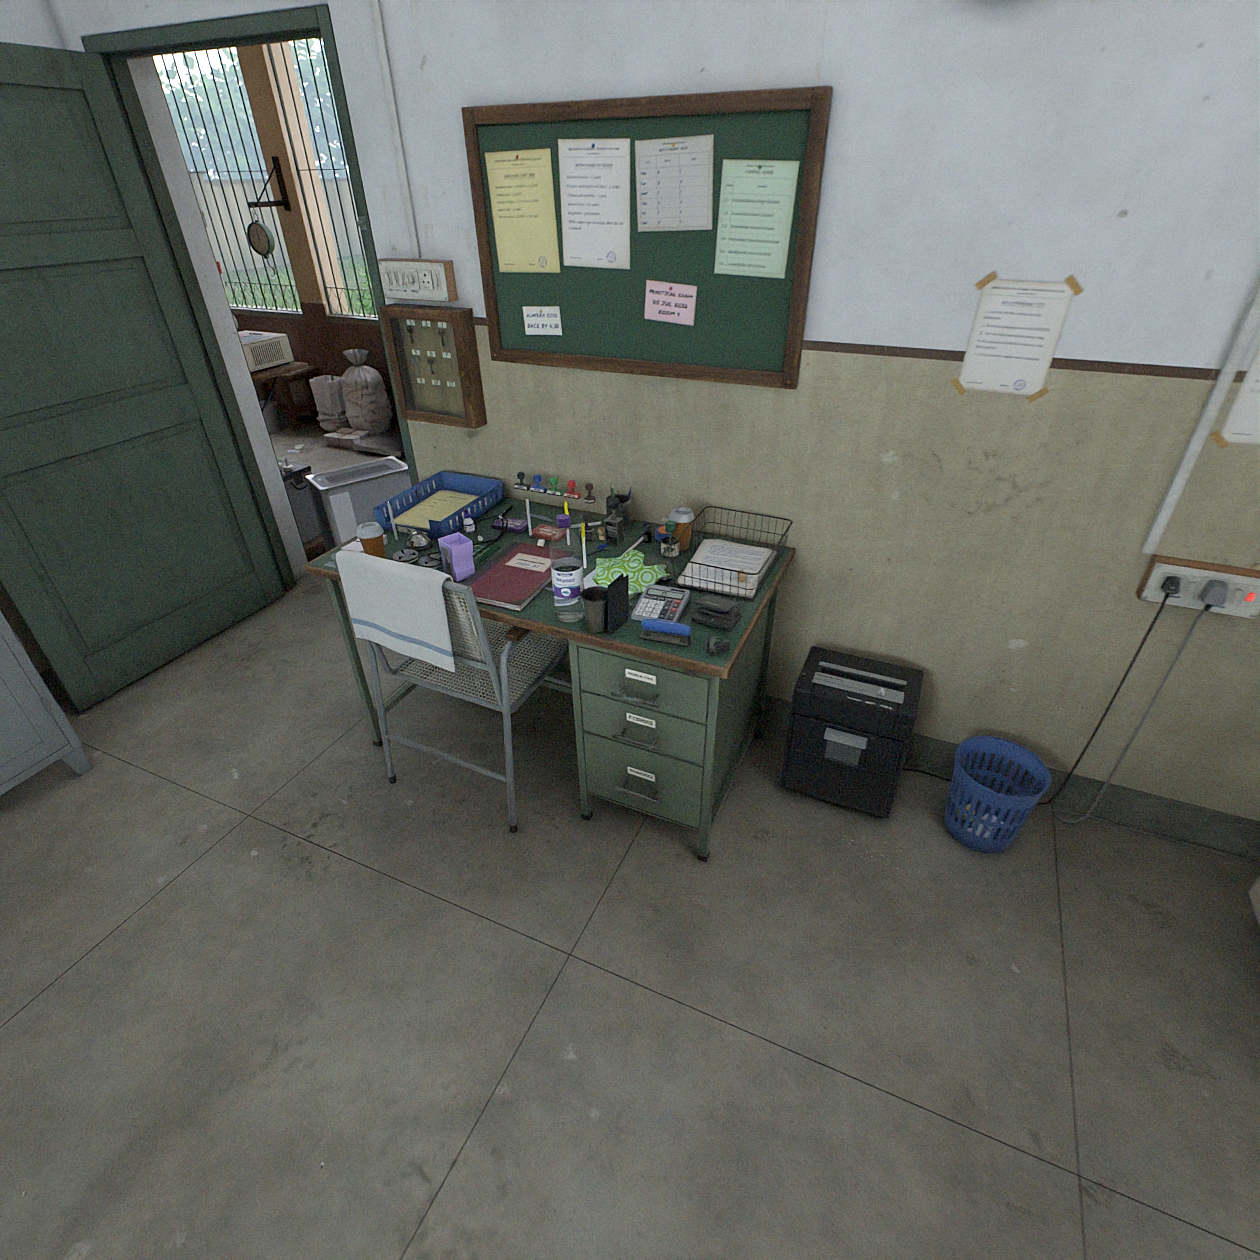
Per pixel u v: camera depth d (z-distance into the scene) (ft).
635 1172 4.723
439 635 5.992
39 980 5.914
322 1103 5.100
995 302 5.344
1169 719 6.429
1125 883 6.583
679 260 6.097
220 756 8.188
